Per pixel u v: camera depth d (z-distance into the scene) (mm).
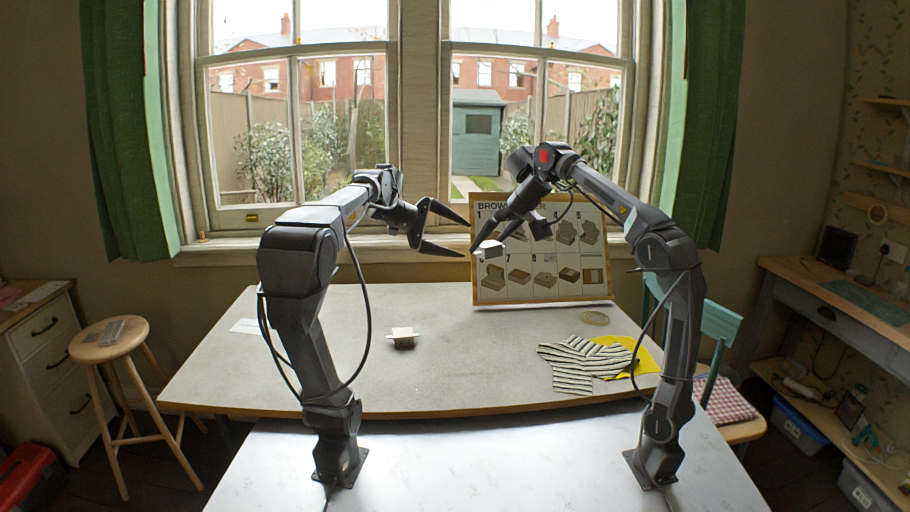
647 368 788
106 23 775
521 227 1113
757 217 1397
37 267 1219
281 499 518
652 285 1007
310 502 520
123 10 798
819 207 1409
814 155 1304
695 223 1153
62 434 1059
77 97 1006
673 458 498
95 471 1113
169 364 1440
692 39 965
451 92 1247
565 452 624
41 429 1015
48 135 1034
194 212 1290
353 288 1202
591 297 1087
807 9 1045
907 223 934
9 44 862
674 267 469
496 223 762
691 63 991
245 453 600
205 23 1103
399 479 577
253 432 652
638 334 930
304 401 512
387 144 1295
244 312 1029
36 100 974
